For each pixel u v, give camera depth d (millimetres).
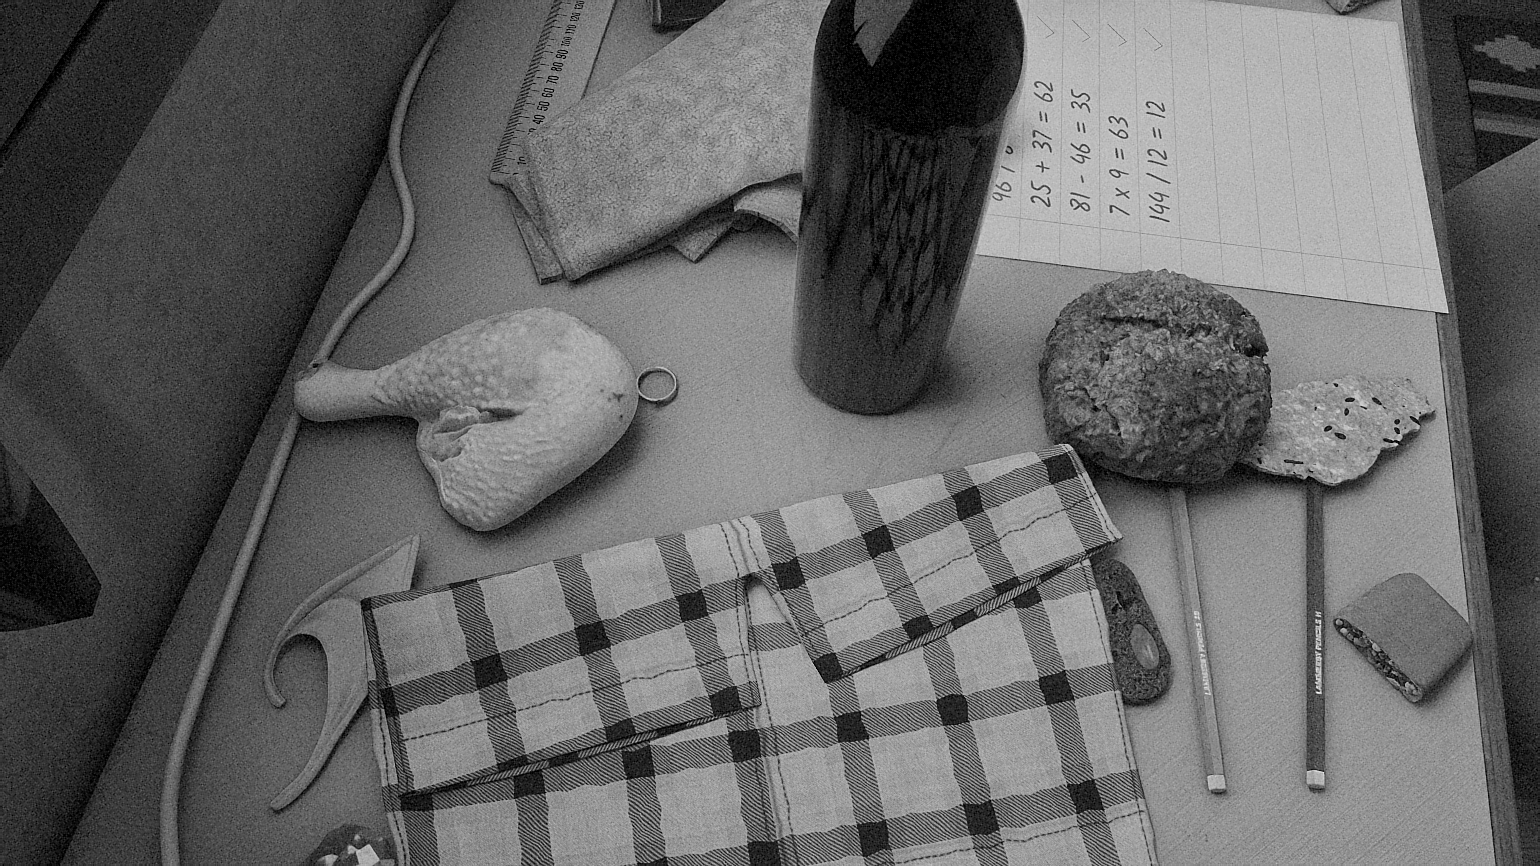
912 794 479
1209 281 613
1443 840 480
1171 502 546
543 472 513
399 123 639
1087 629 508
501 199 624
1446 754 497
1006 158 649
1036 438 564
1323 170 653
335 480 541
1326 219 636
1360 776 491
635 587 507
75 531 449
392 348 577
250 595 513
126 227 447
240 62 504
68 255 405
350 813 471
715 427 562
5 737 430
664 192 594
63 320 421
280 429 553
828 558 522
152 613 511
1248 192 643
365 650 491
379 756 475
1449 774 493
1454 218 825
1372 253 625
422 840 459
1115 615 515
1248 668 512
